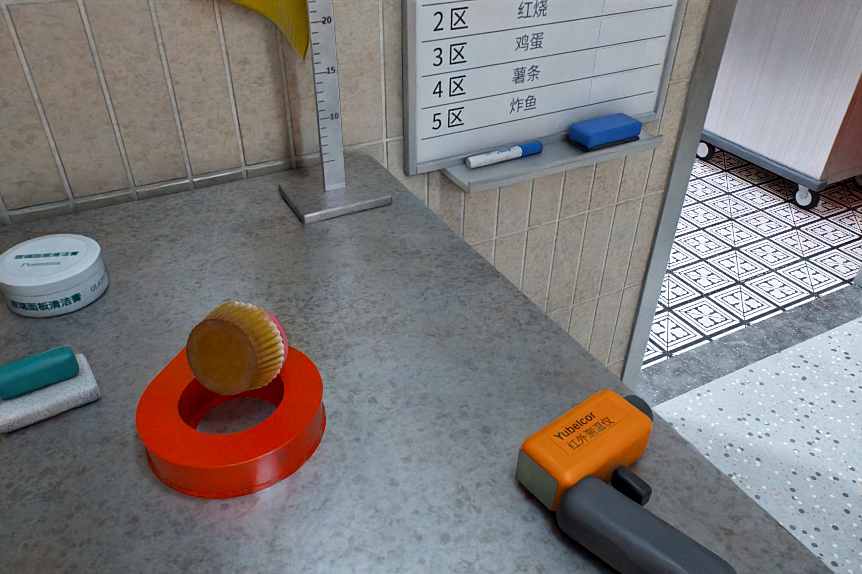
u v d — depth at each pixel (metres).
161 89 0.765
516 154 1.013
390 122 0.926
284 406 0.480
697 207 2.583
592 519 0.406
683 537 0.396
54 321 0.608
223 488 0.451
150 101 0.766
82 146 0.757
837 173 2.456
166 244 0.715
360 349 0.580
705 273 2.215
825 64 2.297
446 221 1.067
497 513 0.447
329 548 0.425
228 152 0.839
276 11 0.743
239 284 0.657
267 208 0.782
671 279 2.184
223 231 0.739
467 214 1.081
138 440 0.496
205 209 0.778
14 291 0.592
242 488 0.455
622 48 1.043
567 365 0.567
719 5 1.097
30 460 0.480
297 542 0.428
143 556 0.420
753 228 2.456
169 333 0.595
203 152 0.824
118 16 0.710
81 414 0.516
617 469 0.444
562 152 1.042
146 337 0.591
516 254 1.184
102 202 0.799
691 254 2.309
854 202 2.624
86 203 0.791
